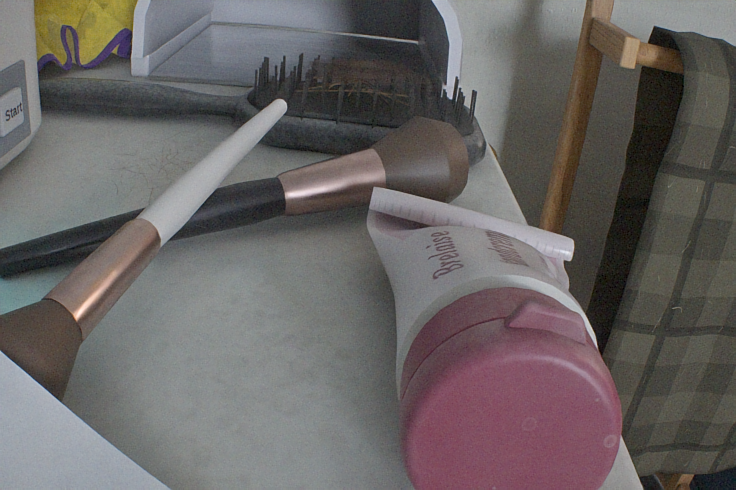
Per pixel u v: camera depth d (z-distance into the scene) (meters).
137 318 0.149
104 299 0.130
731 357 0.671
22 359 0.103
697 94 0.521
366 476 0.116
